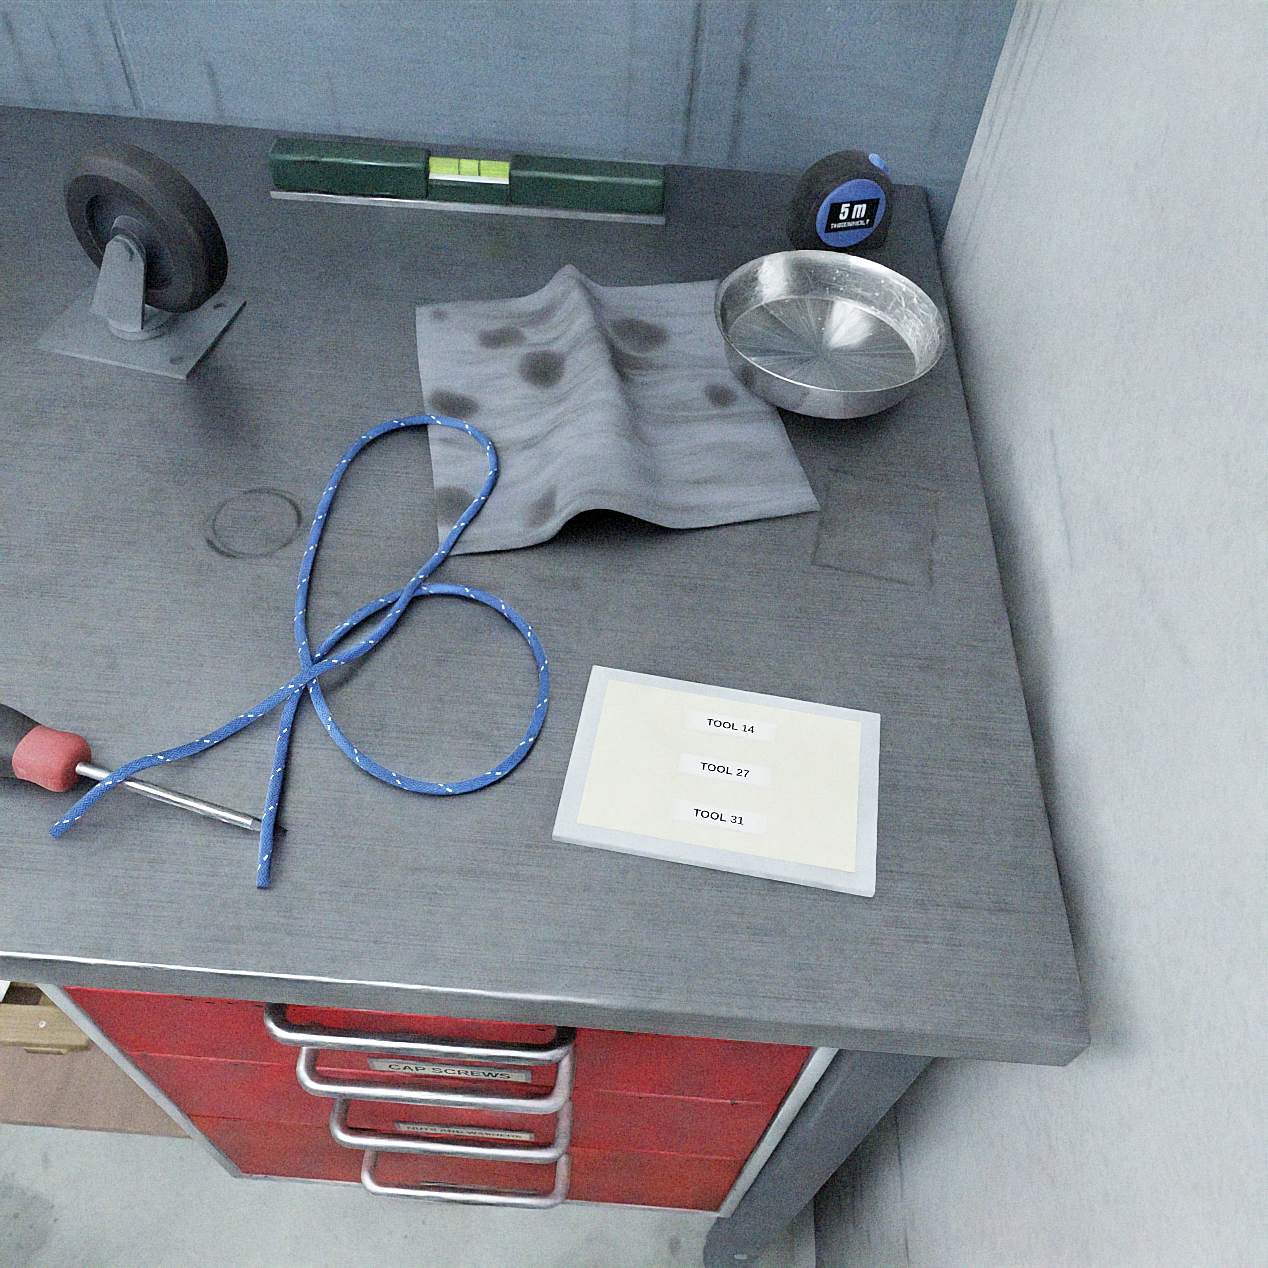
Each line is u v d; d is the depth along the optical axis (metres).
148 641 0.566
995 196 0.801
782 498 0.657
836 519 0.651
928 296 0.723
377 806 0.515
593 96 0.861
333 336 0.730
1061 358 0.647
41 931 0.469
